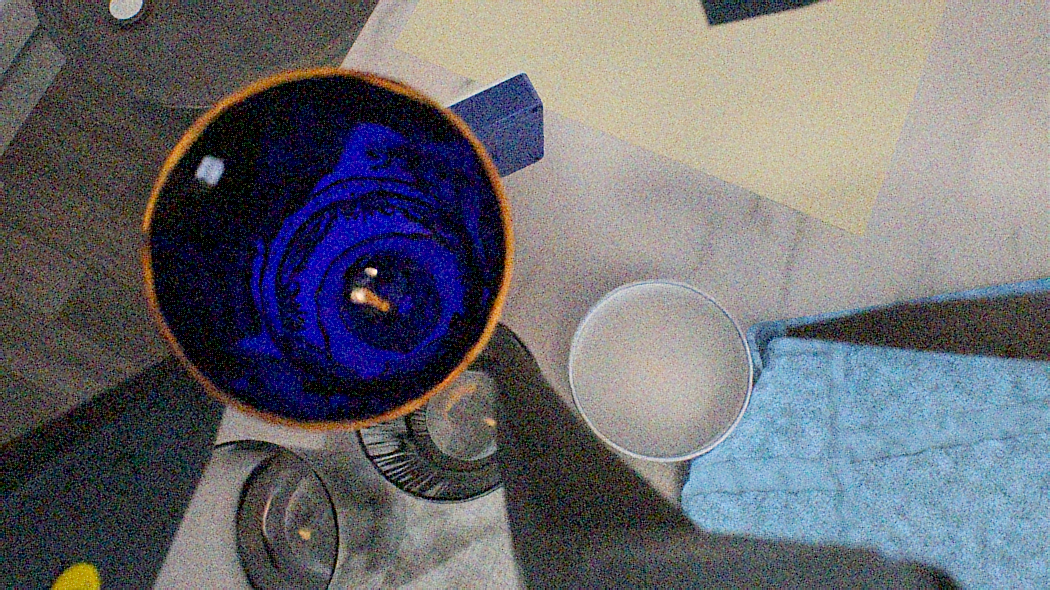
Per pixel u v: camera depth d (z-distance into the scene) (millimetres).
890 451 376
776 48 445
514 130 381
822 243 412
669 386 388
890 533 366
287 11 684
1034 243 405
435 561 377
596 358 388
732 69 443
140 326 1375
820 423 378
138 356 1360
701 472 365
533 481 79
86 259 1418
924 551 363
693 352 387
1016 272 401
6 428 1338
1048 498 366
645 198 425
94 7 698
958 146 422
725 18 115
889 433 379
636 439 373
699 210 421
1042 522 363
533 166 434
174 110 720
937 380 385
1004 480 369
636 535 65
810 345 383
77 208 1448
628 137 434
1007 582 357
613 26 455
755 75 441
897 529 366
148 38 684
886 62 438
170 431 107
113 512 95
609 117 439
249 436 401
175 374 108
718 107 436
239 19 684
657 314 388
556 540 61
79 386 1351
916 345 90
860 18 447
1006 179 416
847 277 406
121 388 104
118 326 1378
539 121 385
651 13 456
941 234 409
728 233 416
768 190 421
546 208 426
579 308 409
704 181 425
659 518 72
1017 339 84
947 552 362
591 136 437
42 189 1464
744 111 435
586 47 452
